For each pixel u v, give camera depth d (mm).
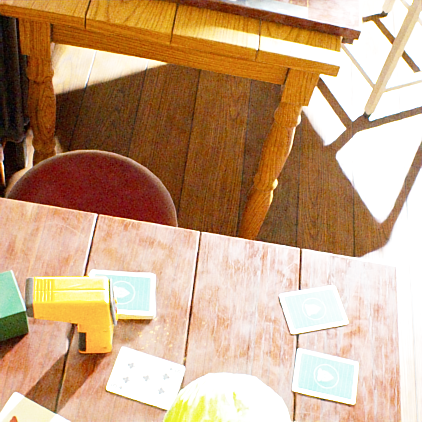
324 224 2047
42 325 950
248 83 2278
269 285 1048
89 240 1030
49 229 1026
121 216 1383
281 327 1016
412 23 1969
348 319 1043
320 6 1343
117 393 922
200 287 1025
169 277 1024
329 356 1005
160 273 1024
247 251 1071
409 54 2504
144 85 2192
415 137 2295
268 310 1026
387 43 2511
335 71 1313
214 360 972
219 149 2116
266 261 1068
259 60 1305
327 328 1029
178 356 965
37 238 1015
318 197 2093
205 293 1021
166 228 1065
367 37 2507
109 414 906
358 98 2337
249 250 1072
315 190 2104
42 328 948
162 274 1024
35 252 1003
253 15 1318
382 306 1066
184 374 954
